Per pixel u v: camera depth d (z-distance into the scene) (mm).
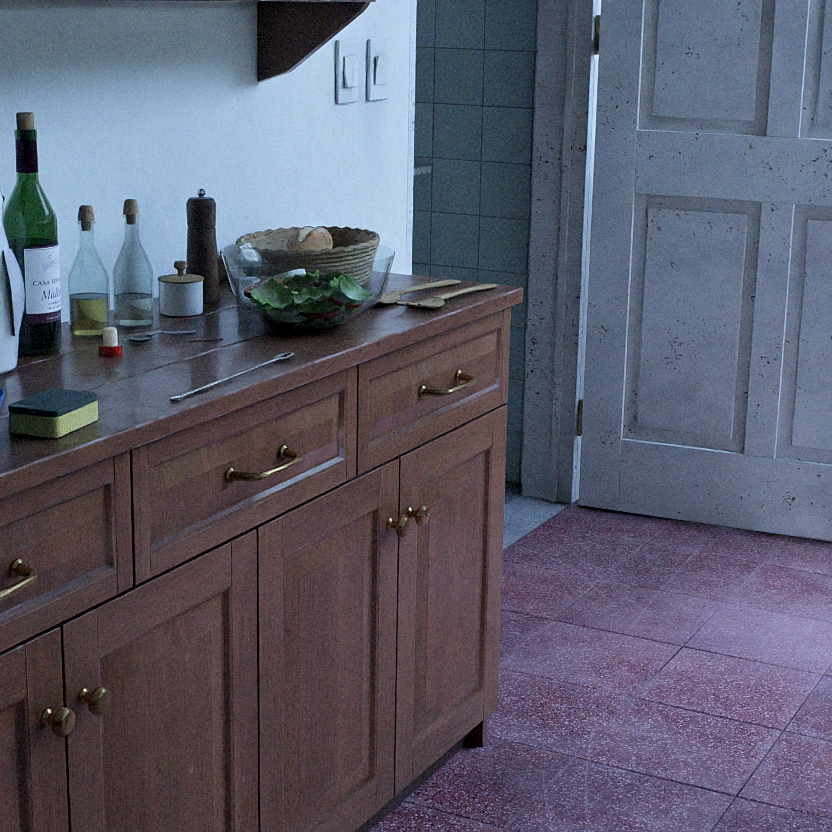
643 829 2733
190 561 2045
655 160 4140
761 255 4085
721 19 4002
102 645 1904
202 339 2343
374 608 2518
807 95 3965
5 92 2290
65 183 2430
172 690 2048
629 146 4158
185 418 1964
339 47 3058
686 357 4229
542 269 4369
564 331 4378
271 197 2935
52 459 1753
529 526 4279
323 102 3050
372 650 2535
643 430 4328
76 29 2405
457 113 4498
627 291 4247
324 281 2488
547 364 4422
